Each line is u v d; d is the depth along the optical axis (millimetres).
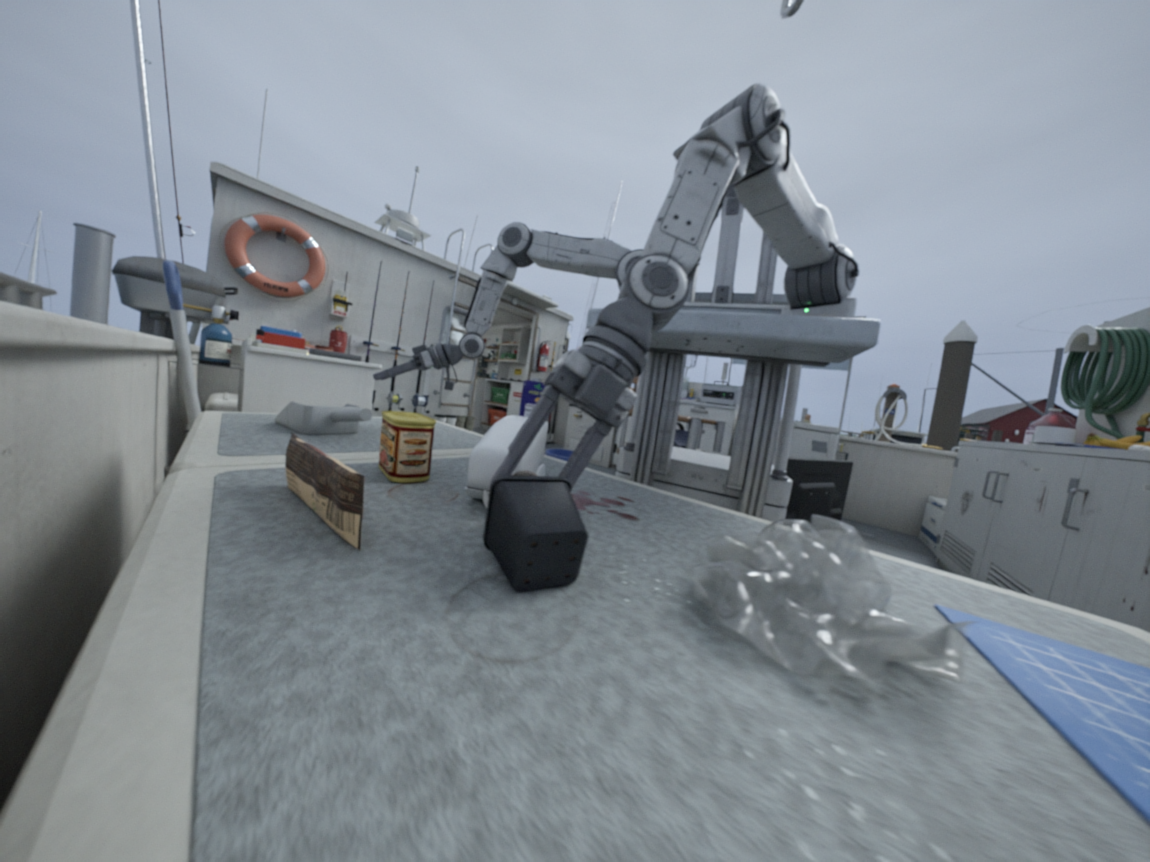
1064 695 154
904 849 88
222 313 1192
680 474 929
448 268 3217
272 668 122
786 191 405
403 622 162
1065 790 108
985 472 1498
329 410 577
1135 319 1284
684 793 100
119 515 561
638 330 289
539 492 241
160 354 842
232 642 129
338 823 80
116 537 546
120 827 71
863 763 115
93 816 72
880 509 2555
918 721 135
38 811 71
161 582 155
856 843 89
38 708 304
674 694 141
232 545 198
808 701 143
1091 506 891
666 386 842
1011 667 174
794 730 127
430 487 387
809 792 103
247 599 156
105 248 594
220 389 2043
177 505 236
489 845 81
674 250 306
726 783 105
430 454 407
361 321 2701
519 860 79
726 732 124
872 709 141
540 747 111
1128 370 1216
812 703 142
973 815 99
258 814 78
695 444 1513
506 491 231
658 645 174
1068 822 98
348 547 224
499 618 179
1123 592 751
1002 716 141
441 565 224
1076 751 125
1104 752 123
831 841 90
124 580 154
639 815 93
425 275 3082
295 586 173
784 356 637
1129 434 1239
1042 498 1094
